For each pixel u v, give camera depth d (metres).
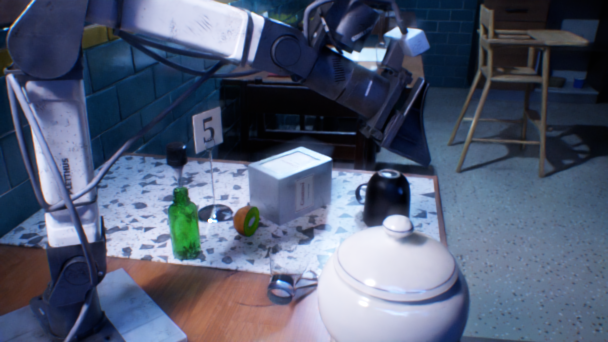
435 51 4.692
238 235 0.916
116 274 0.784
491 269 2.105
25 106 0.483
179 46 1.619
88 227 0.587
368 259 0.441
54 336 0.633
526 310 1.869
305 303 0.748
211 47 0.564
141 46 0.579
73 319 0.625
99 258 0.604
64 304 0.603
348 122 3.854
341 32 0.613
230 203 1.030
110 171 1.175
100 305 0.716
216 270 0.823
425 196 1.060
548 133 3.635
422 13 4.581
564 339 1.731
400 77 0.638
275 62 0.591
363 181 1.127
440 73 4.764
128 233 0.922
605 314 1.849
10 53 0.480
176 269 0.826
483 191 2.774
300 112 1.538
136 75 1.365
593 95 4.281
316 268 0.823
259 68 0.584
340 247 0.476
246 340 0.677
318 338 0.681
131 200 1.041
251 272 0.818
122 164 1.212
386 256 0.439
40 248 0.882
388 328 0.415
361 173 1.167
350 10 0.608
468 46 4.622
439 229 0.943
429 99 4.435
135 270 0.823
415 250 0.445
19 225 0.948
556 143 3.451
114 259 0.852
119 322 0.684
